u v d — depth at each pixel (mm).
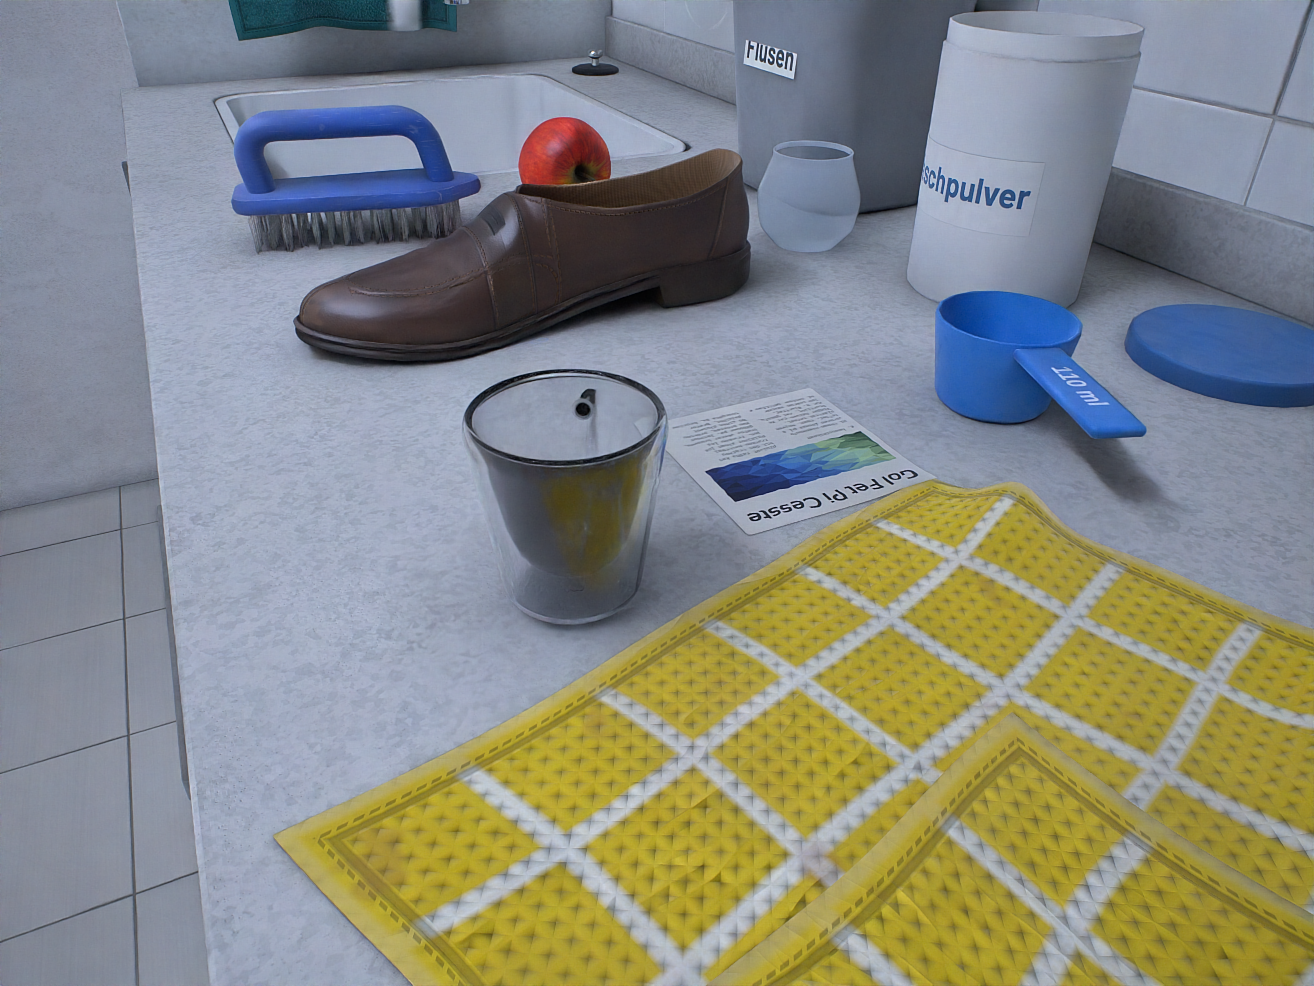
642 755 277
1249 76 565
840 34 635
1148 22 614
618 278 542
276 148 1110
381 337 486
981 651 317
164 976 1141
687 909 237
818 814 261
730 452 424
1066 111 496
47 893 1231
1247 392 467
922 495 394
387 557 357
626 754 277
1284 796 263
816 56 650
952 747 282
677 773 272
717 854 250
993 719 291
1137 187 633
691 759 277
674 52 1146
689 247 548
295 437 431
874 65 652
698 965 225
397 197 634
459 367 494
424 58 1221
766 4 681
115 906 1216
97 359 1892
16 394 1859
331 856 247
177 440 428
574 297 534
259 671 306
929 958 224
